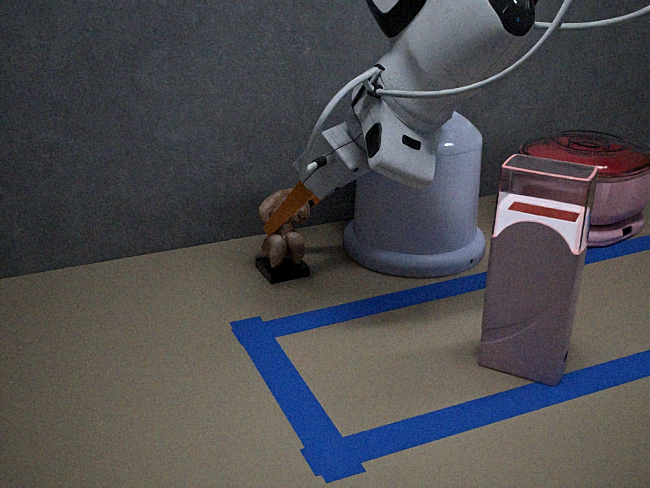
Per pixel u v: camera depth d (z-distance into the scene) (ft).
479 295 2.818
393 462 1.981
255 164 3.170
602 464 1.980
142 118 2.895
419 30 2.139
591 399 2.237
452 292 2.837
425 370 2.368
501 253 2.205
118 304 2.738
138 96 2.855
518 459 1.995
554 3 3.469
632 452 2.024
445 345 2.502
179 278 2.928
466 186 2.891
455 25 2.047
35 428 2.098
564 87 3.692
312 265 3.039
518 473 1.947
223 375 2.336
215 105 2.995
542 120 3.718
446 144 2.793
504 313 2.276
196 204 3.132
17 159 2.765
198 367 2.375
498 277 2.240
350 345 2.498
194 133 3.005
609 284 2.906
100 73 2.765
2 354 2.435
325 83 3.154
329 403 2.211
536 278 2.180
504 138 3.665
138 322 2.623
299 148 3.226
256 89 3.039
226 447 2.031
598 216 3.136
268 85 3.053
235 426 2.112
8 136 2.720
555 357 2.251
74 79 2.736
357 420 2.140
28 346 2.479
